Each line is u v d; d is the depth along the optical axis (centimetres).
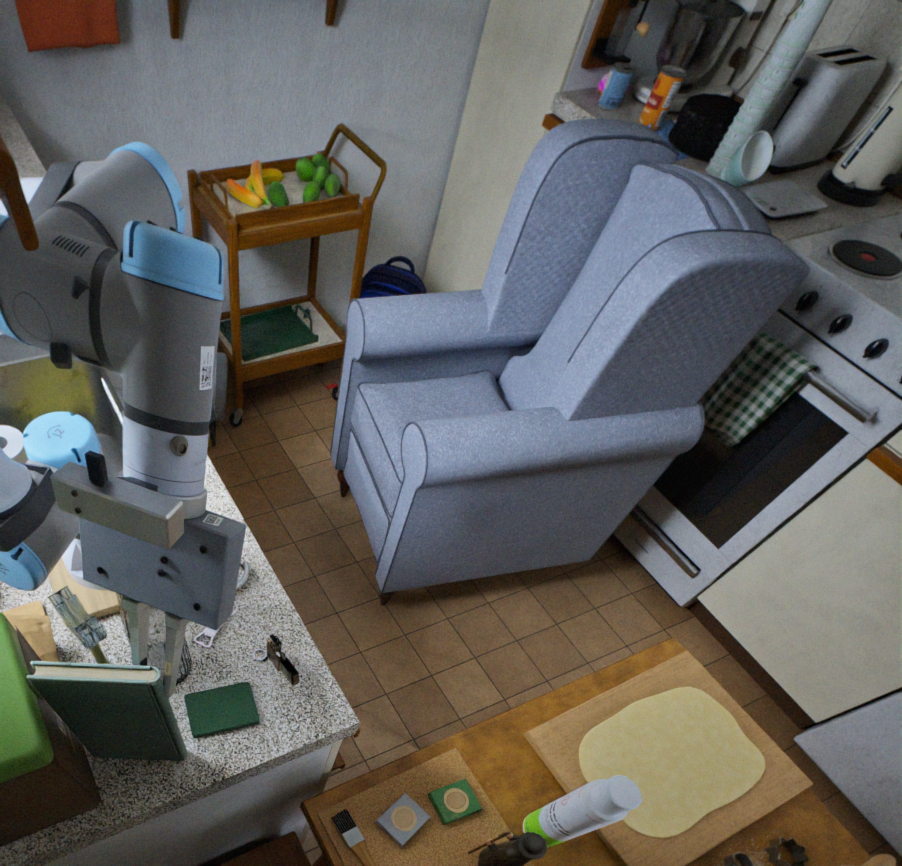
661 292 107.4
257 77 171.6
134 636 48.0
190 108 171.0
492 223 208.1
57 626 75.2
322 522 210.0
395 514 154.2
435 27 179.8
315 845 155.6
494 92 188.6
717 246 105.3
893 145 135.1
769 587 167.6
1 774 47.3
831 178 145.4
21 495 53.3
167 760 67.5
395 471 153.3
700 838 82.9
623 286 113.5
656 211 124.8
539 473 143.0
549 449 134.7
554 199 133.8
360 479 179.0
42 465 58.8
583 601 199.6
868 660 151.8
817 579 155.6
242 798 78.3
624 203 131.7
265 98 176.6
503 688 181.6
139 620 46.7
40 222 30.7
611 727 89.9
